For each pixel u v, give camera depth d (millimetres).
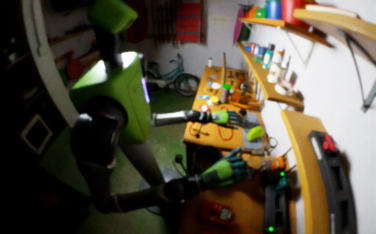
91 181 249
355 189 94
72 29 1138
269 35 802
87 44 1543
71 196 805
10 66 199
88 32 1463
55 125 759
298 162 227
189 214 403
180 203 1118
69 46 1214
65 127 746
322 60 290
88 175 224
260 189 455
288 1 240
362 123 121
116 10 187
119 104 289
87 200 1044
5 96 1143
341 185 128
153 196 332
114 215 987
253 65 718
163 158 1559
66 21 967
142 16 1713
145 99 488
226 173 317
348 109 180
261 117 931
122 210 348
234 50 1952
